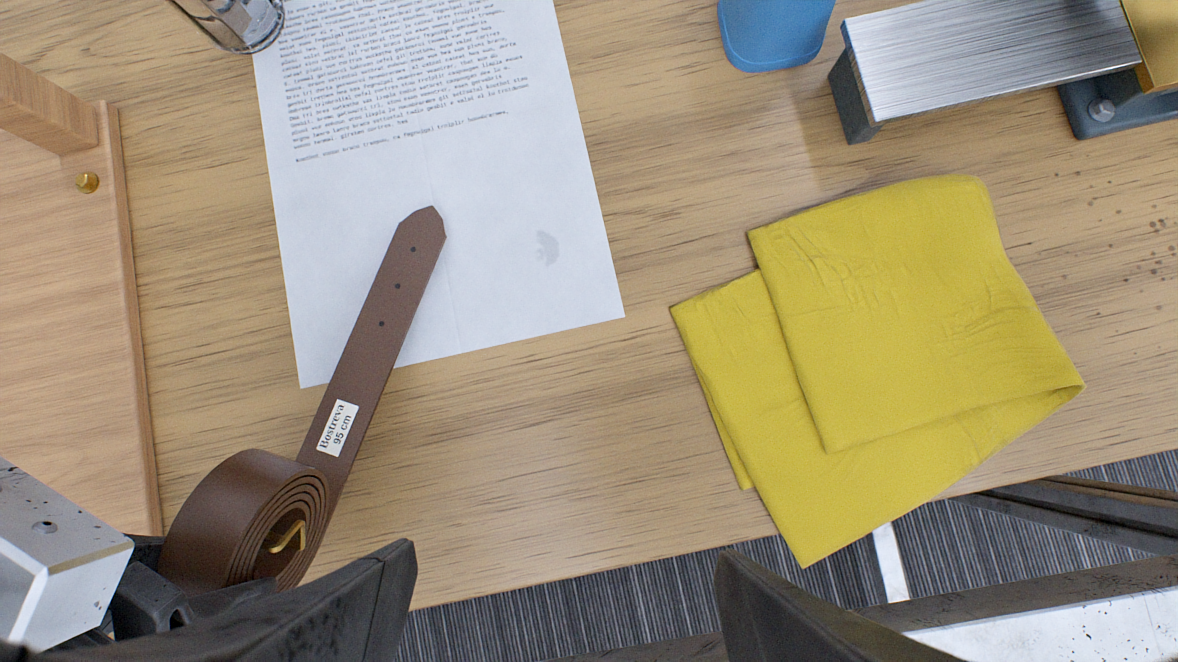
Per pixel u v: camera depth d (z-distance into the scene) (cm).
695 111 40.7
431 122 41.7
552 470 38.1
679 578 120.1
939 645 32.5
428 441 38.8
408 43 42.6
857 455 36.3
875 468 36.3
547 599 121.1
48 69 44.2
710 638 37.4
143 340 40.9
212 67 43.4
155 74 43.6
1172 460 117.5
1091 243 38.0
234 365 40.3
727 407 37.4
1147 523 48.7
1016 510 64.2
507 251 40.1
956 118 39.6
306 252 40.9
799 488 36.6
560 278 39.6
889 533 105.9
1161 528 47.5
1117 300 37.4
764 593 10.8
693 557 120.5
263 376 40.0
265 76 42.9
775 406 37.2
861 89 35.3
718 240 39.4
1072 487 56.6
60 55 44.3
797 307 37.6
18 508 15.1
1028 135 39.1
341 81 42.5
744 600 11.9
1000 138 39.2
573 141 40.9
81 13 44.7
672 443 37.9
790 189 39.6
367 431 39.1
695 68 41.1
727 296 38.5
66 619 14.8
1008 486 64.8
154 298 41.2
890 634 8.4
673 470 37.6
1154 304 37.2
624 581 120.7
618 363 38.7
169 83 43.4
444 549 37.8
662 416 38.1
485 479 38.3
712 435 37.8
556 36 42.0
